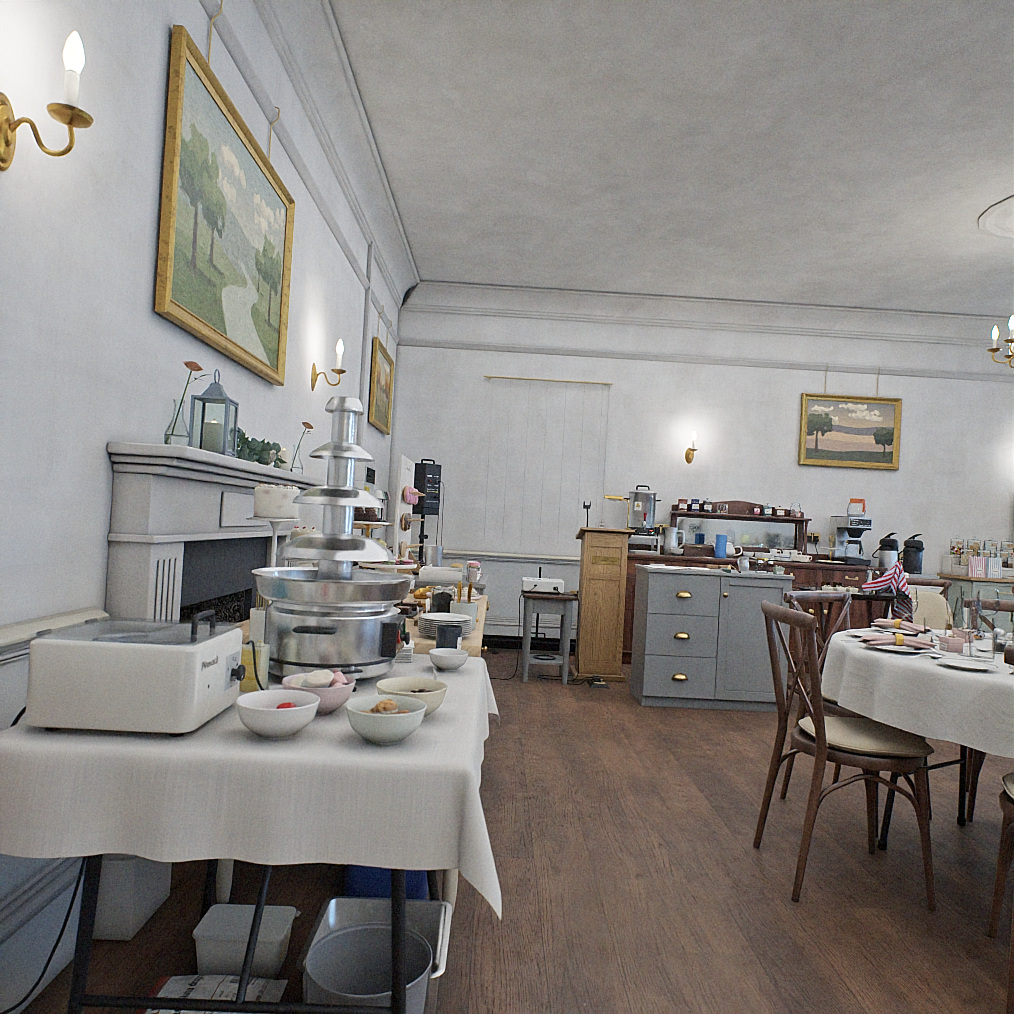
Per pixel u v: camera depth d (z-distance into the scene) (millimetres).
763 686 4694
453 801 1126
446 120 3840
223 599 2943
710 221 4901
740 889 2329
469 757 1179
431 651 1853
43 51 1535
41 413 1595
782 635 2590
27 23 1481
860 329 6676
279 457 2948
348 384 4690
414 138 4041
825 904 2263
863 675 2389
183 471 2000
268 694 1284
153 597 1930
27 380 1543
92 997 1259
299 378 3571
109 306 1842
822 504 6690
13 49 1445
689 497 6664
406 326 6626
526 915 2104
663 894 2269
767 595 4701
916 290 6007
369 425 5505
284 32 2949
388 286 5963
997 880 2104
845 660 2515
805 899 2288
